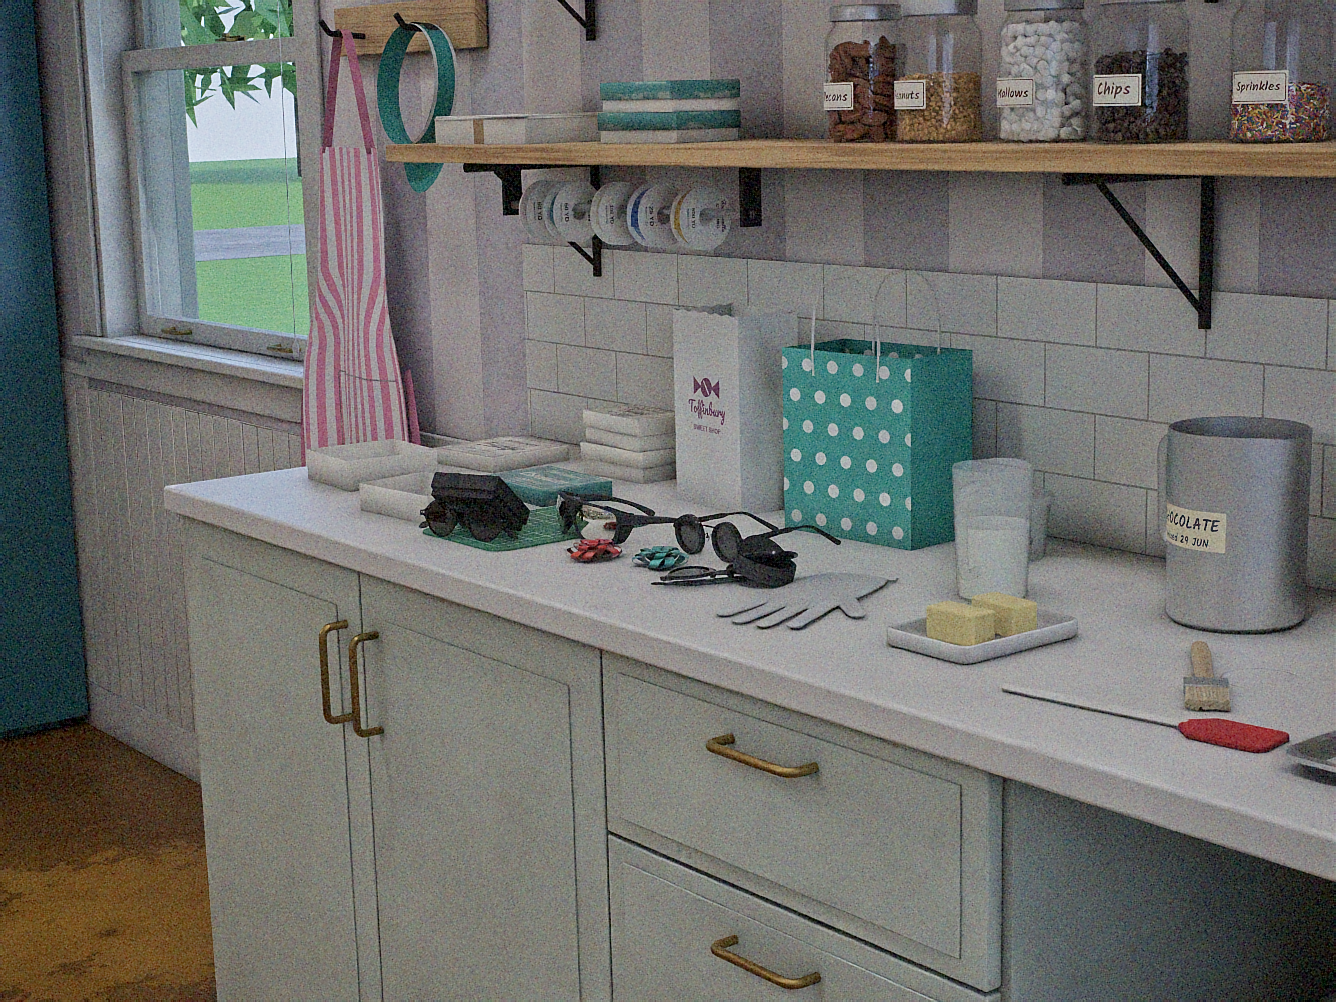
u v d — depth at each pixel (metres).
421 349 3.535
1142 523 2.344
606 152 2.597
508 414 3.351
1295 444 1.947
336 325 3.641
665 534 2.524
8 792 4.461
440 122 2.930
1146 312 2.299
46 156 4.711
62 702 4.872
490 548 2.457
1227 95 2.184
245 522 2.743
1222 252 2.217
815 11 2.661
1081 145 2.047
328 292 3.621
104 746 4.771
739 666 1.959
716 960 2.081
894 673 1.895
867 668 1.913
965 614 1.949
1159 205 2.274
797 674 1.900
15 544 4.751
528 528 2.567
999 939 1.785
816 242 2.719
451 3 3.271
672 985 2.147
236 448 4.129
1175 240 2.264
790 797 1.953
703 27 2.839
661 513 2.653
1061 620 2.017
